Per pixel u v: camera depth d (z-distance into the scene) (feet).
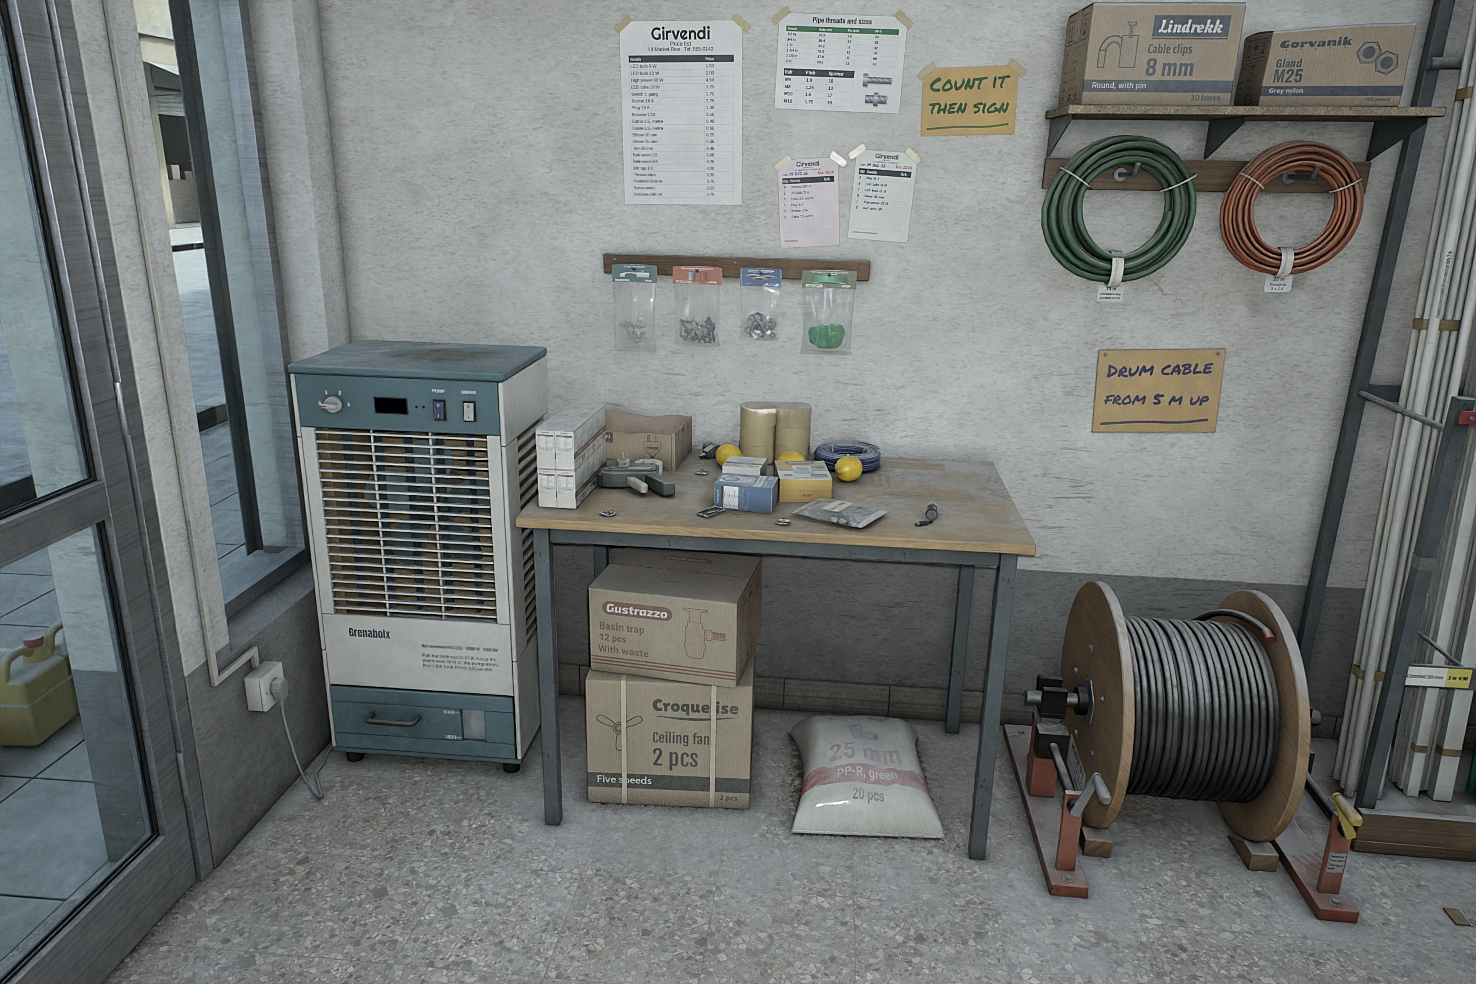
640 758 8.067
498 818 7.995
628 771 8.107
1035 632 9.203
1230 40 6.973
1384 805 8.245
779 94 8.046
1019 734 9.150
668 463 8.214
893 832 7.869
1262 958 6.751
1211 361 8.324
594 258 8.585
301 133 8.098
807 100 8.038
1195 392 8.411
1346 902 7.146
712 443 8.649
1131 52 7.034
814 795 7.930
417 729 8.458
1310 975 6.622
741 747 7.989
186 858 7.104
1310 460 8.496
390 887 7.223
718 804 8.157
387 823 7.914
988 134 7.985
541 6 8.033
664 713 7.936
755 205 8.323
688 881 7.334
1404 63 6.871
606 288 8.652
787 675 9.586
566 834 7.820
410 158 8.490
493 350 8.343
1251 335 8.242
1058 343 8.412
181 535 6.778
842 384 8.696
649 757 8.061
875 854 7.664
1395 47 6.856
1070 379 8.491
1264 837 7.463
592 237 8.534
